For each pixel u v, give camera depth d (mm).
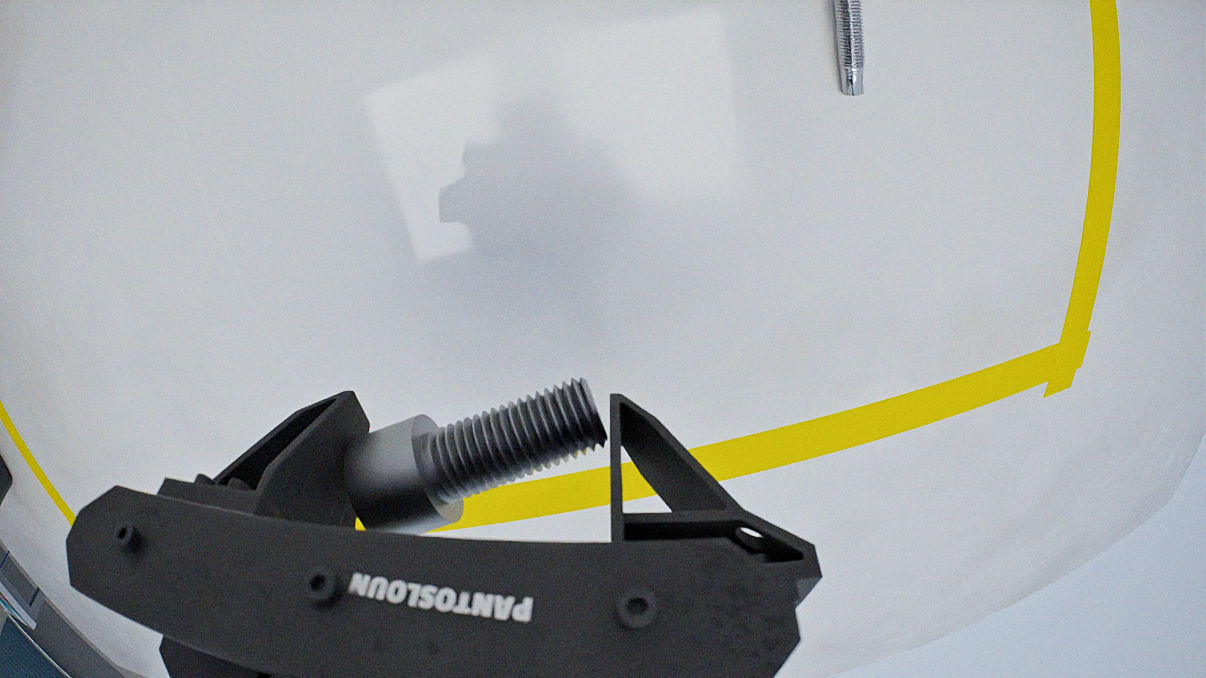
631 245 221
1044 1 163
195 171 189
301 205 203
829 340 250
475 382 252
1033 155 203
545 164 202
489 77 184
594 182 207
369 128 190
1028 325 254
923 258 230
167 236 203
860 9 162
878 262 230
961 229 222
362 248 215
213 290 219
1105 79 178
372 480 111
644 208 213
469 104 188
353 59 176
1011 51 178
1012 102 190
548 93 188
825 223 219
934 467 307
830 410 273
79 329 223
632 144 200
